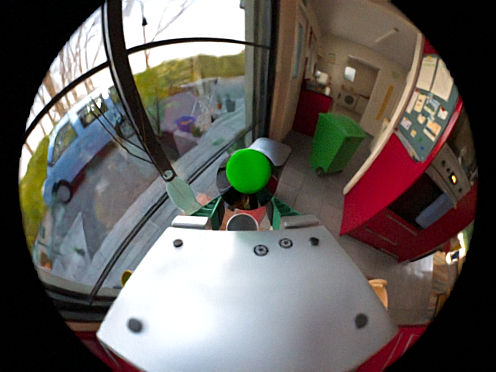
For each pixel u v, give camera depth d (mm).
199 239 67
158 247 56
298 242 65
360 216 909
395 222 596
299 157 1933
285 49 746
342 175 1715
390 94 1553
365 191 978
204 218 90
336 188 1561
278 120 1363
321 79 2289
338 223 1251
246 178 80
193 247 60
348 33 982
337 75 2238
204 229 83
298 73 1474
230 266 51
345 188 1499
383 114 2068
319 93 1663
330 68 2205
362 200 980
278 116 1327
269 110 1135
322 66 2287
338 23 783
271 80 900
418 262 604
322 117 1286
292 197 1483
